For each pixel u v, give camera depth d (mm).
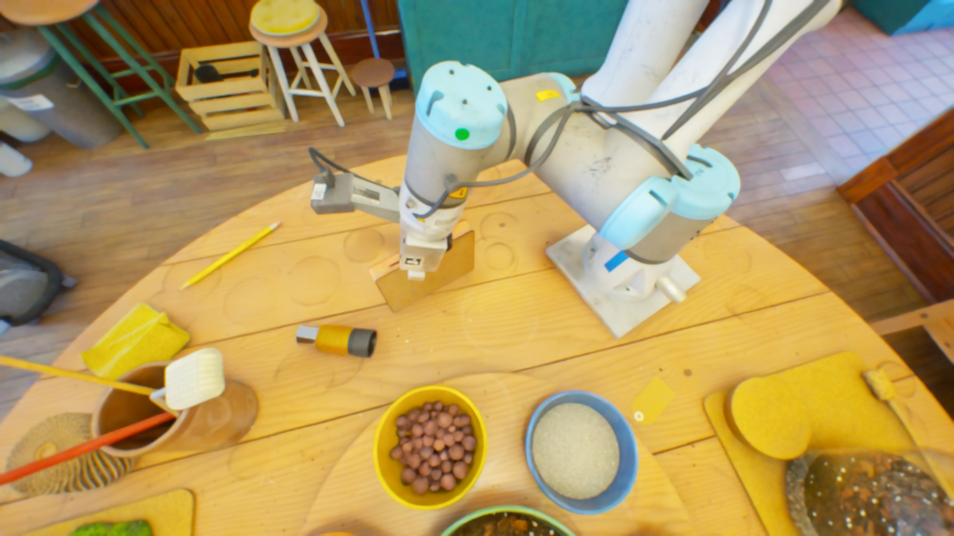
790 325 534
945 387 1415
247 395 446
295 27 1483
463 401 390
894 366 512
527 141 293
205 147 1814
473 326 518
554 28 1810
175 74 1915
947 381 1421
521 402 442
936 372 1435
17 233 1569
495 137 259
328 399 468
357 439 419
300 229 578
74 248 1547
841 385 492
